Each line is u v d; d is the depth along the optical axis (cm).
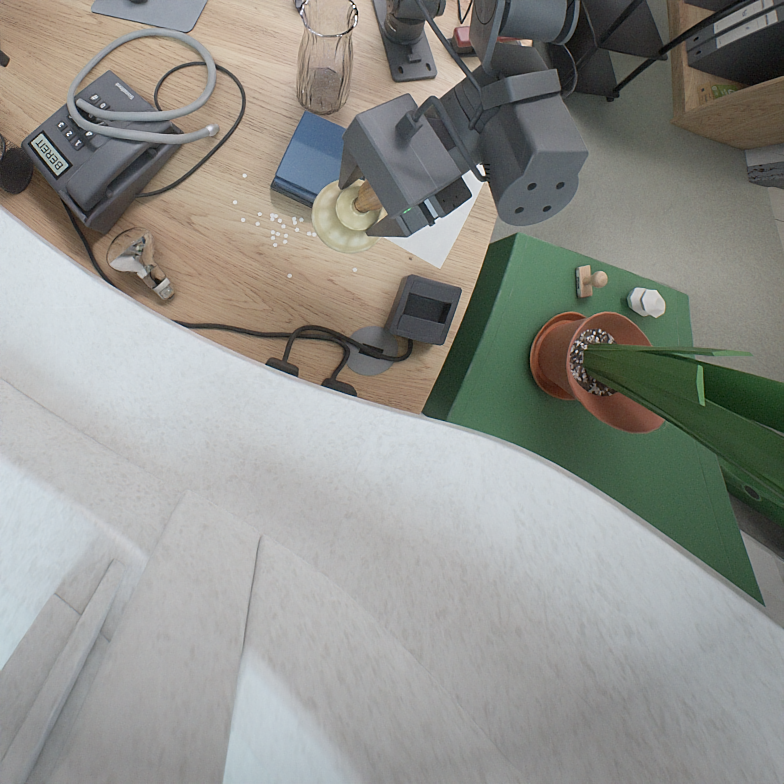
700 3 161.1
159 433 27.3
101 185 53.4
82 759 12.7
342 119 67.5
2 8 78.0
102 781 12.6
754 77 141.2
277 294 57.2
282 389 29.4
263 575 18.9
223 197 62.7
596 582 24.3
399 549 24.4
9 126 66.8
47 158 56.9
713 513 55.3
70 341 30.1
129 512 22.1
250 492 25.7
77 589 20.0
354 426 28.0
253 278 58.1
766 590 71.3
